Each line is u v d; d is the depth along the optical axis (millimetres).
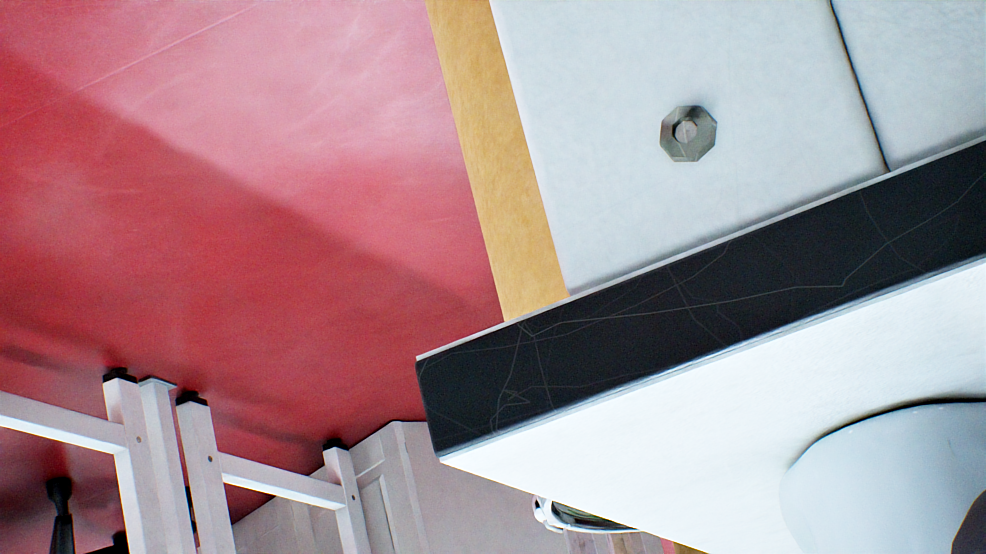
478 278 2765
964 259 279
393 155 2287
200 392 2945
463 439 308
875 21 299
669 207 306
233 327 2710
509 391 306
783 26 305
